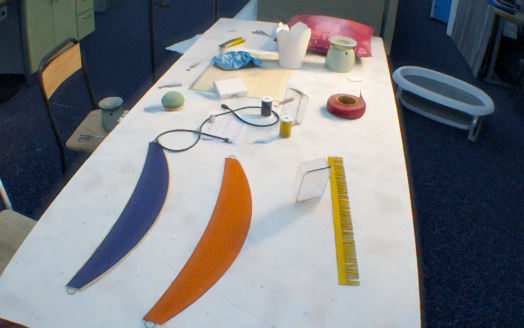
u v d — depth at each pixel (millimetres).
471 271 1798
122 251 799
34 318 646
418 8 6016
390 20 3680
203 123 1202
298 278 779
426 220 2087
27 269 737
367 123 1266
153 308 698
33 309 662
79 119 2732
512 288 1692
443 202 2211
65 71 1683
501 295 1664
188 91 1376
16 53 3056
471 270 1803
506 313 1572
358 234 881
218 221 886
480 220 2095
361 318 707
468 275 1779
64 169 1702
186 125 1201
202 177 1012
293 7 3801
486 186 2348
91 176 991
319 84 1471
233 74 1498
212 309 712
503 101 3419
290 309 721
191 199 946
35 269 740
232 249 825
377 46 1864
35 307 666
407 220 922
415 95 2933
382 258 827
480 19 3698
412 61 3951
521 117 3194
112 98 1775
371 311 720
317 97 1386
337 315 712
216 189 979
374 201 971
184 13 4830
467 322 1558
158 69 3430
